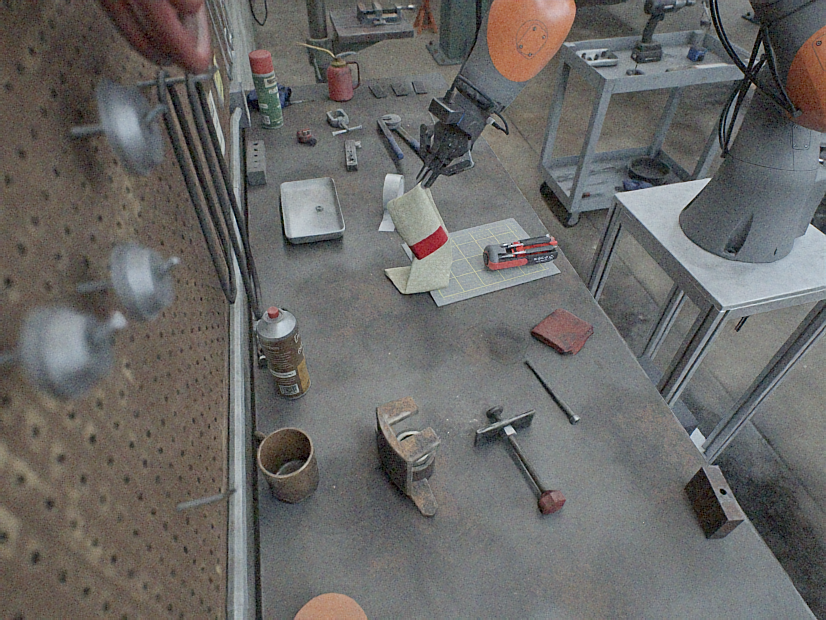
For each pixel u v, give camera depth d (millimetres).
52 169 314
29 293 267
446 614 699
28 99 301
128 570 330
